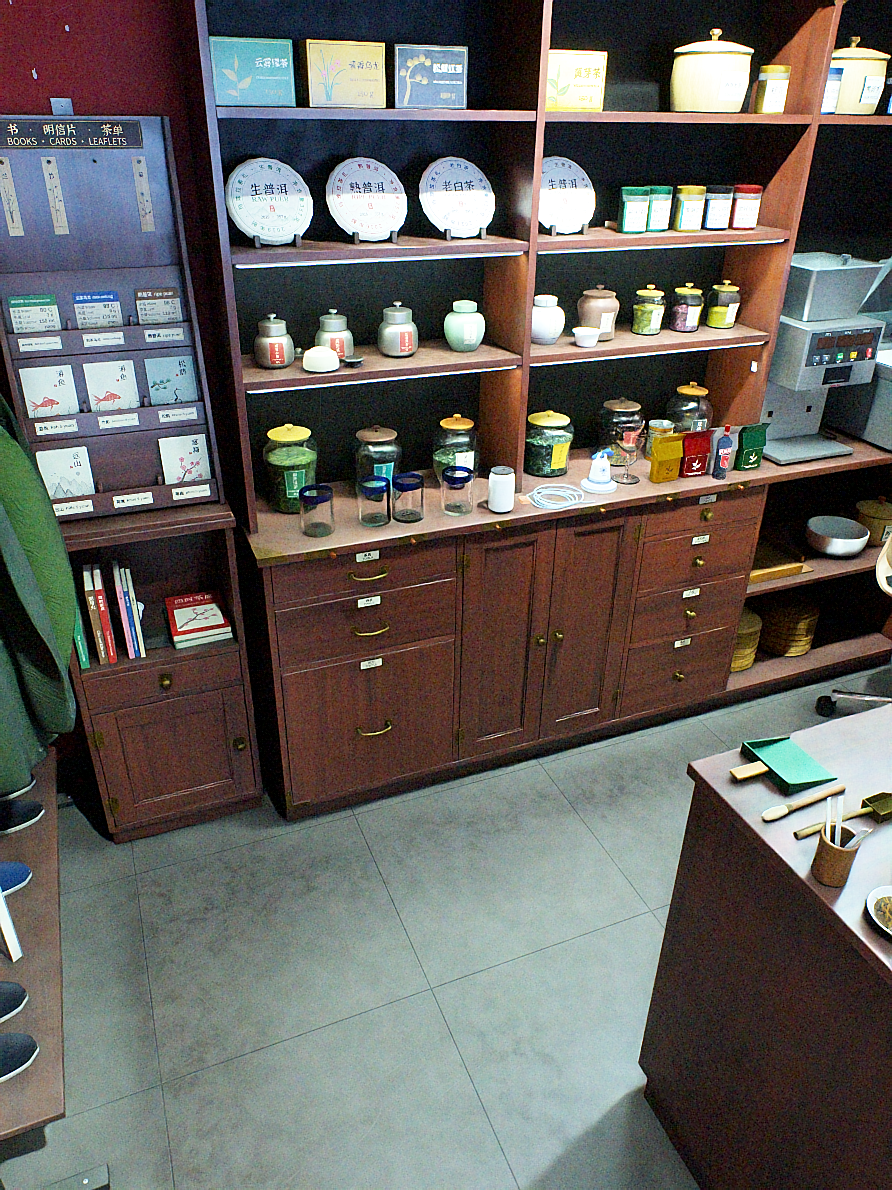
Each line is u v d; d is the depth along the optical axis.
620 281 2.451
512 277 2.141
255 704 2.648
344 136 2.006
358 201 1.955
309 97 1.787
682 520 2.449
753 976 1.344
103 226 1.900
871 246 2.732
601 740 2.780
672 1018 1.602
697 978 1.497
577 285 2.406
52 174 1.816
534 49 1.867
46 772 2.291
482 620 2.347
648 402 2.681
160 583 2.339
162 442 2.017
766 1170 1.403
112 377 1.967
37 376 1.909
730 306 2.434
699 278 2.546
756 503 2.529
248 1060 1.834
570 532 2.315
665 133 2.300
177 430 2.032
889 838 1.248
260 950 2.073
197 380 2.049
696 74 2.074
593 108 2.024
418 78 1.866
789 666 3.009
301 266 2.103
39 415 1.935
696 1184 1.634
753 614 2.987
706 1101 1.541
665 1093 1.679
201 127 1.739
